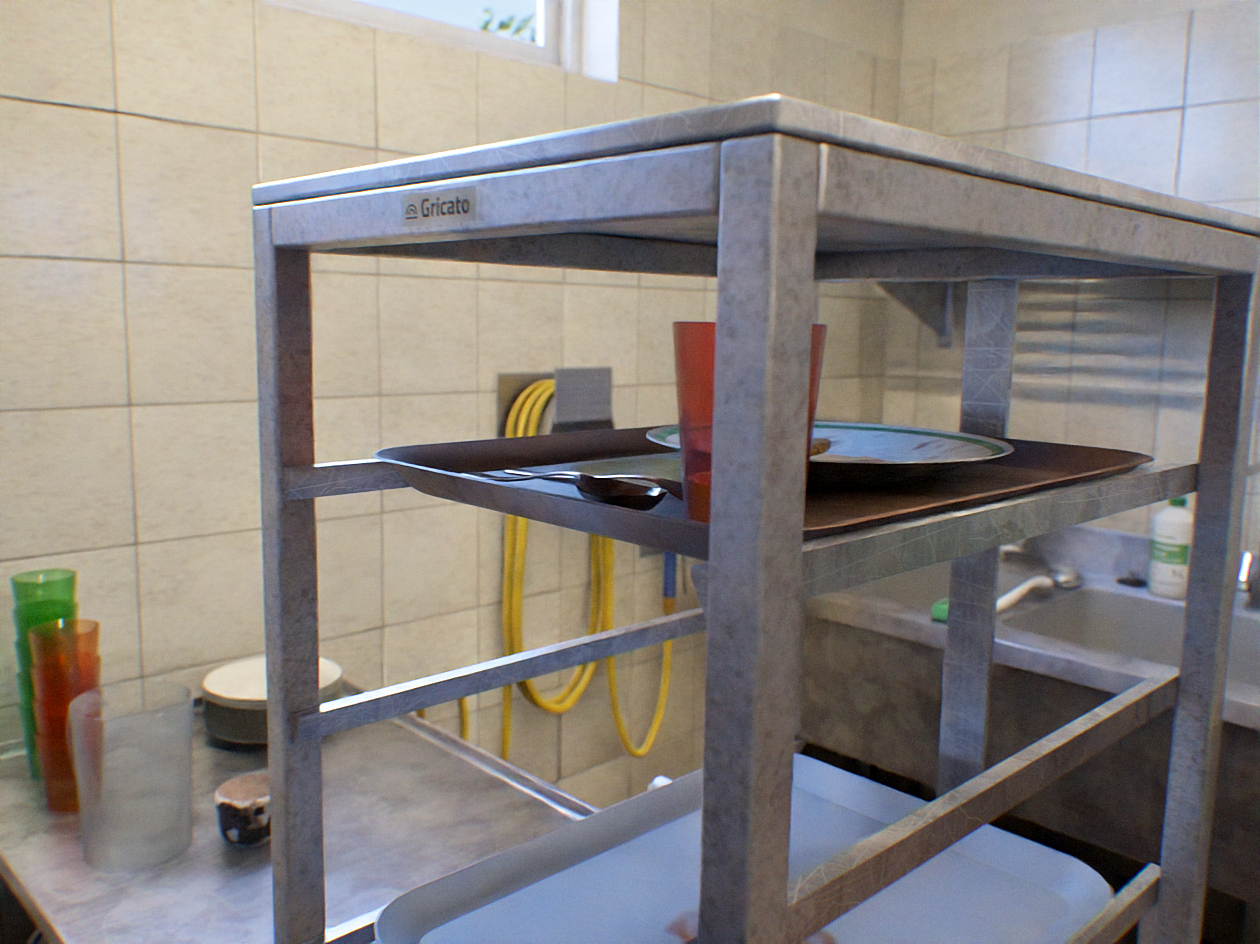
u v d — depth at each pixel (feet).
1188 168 7.459
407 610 6.198
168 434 5.133
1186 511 7.267
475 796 4.381
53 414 4.772
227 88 5.143
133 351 4.978
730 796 1.240
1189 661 2.405
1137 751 5.761
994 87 8.431
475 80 6.114
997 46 8.385
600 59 6.933
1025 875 2.545
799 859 2.611
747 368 1.168
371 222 1.707
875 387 9.317
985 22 8.450
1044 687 6.114
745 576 1.195
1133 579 7.687
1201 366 7.504
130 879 3.692
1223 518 2.329
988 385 2.767
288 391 2.023
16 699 4.797
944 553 1.624
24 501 4.729
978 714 2.866
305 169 5.463
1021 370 8.462
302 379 2.040
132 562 5.083
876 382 9.320
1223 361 2.303
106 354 4.897
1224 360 2.302
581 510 1.647
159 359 5.064
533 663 2.483
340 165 5.594
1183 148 7.472
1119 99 7.755
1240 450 2.303
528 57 6.877
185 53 4.990
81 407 4.857
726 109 1.160
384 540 6.037
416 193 1.605
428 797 4.364
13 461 4.681
